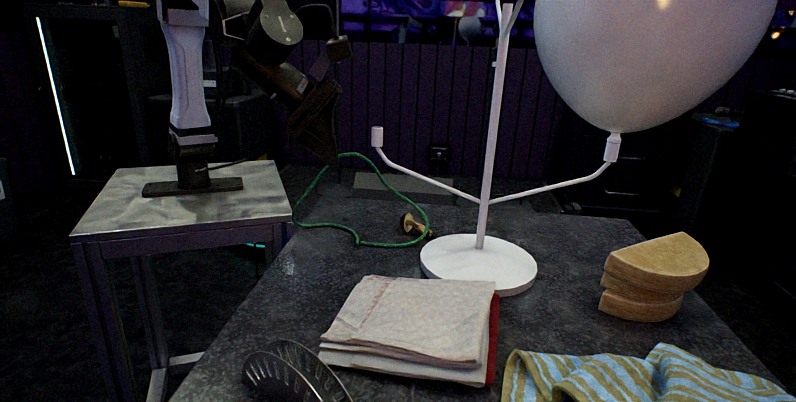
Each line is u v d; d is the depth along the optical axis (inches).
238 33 24.20
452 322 20.03
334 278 24.48
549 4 19.64
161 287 75.01
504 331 20.67
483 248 25.87
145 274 46.03
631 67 17.98
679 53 17.14
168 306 70.12
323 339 19.01
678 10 16.41
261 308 21.68
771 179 76.18
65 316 66.91
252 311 21.43
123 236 30.84
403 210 33.92
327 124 26.29
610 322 21.60
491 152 23.67
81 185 108.65
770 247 75.23
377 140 24.11
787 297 74.34
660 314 21.57
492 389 17.30
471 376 16.94
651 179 99.70
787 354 64.47
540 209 101.20
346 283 24.05
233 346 19.08
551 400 16.29
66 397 52.74
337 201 35.18
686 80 17.95
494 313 21.59
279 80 24.43
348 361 18.12
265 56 22.79
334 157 27.18
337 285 23.83
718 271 86.80
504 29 21.50
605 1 17.38
